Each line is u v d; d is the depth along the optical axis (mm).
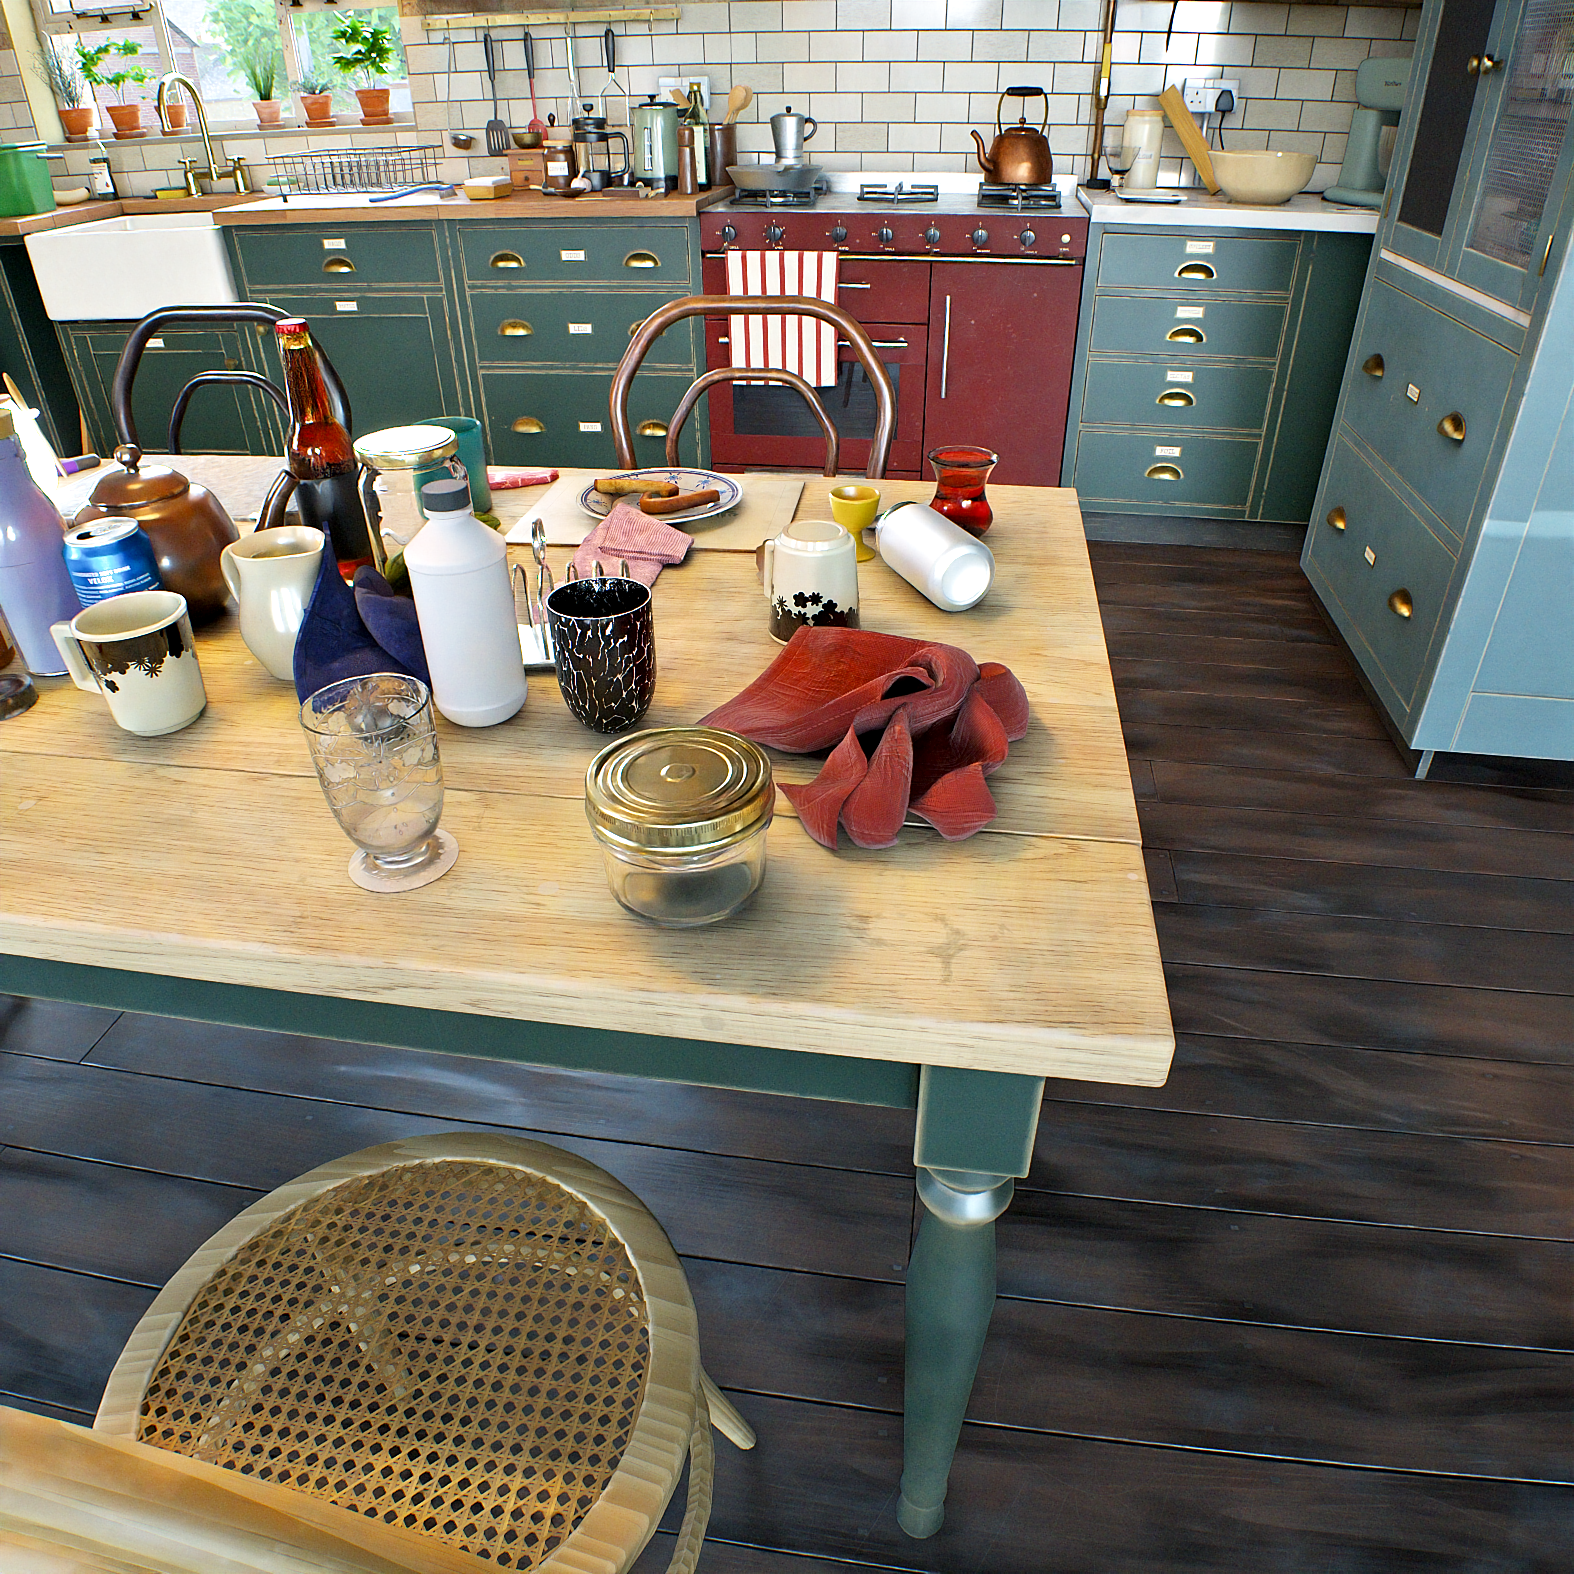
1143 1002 563
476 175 3369
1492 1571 969
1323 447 2904
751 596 998
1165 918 1778
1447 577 1939
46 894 643
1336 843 1942
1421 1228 1288
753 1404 1129
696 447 3175
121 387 1668
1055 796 723
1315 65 2879
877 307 2866
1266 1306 1210
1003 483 3071
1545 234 1634
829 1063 681
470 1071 1518
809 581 876
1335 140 2969
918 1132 668
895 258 2737
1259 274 2701
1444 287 2017
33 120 3459
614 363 3076
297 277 3068
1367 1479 1048
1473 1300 1205
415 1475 645
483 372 3145
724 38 3066
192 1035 1573
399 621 844
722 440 3127
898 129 3132
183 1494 261
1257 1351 1165
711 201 2939
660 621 955
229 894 643
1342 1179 1350
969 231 2739
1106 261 2742
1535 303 1660
